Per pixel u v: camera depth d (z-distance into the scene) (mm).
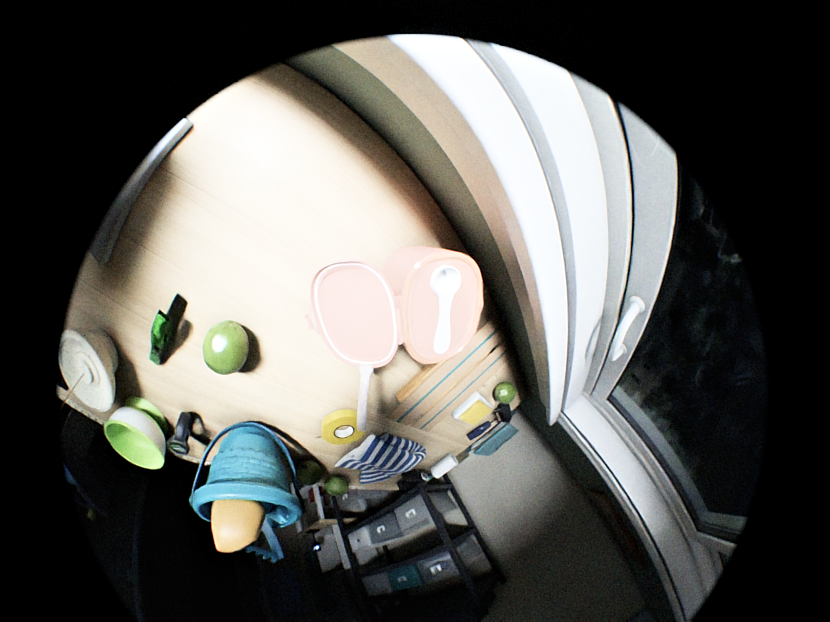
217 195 79
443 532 900
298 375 288
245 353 189
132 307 77
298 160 97
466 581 719
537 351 309
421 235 216
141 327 101
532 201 76
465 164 91
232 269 147
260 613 1566
